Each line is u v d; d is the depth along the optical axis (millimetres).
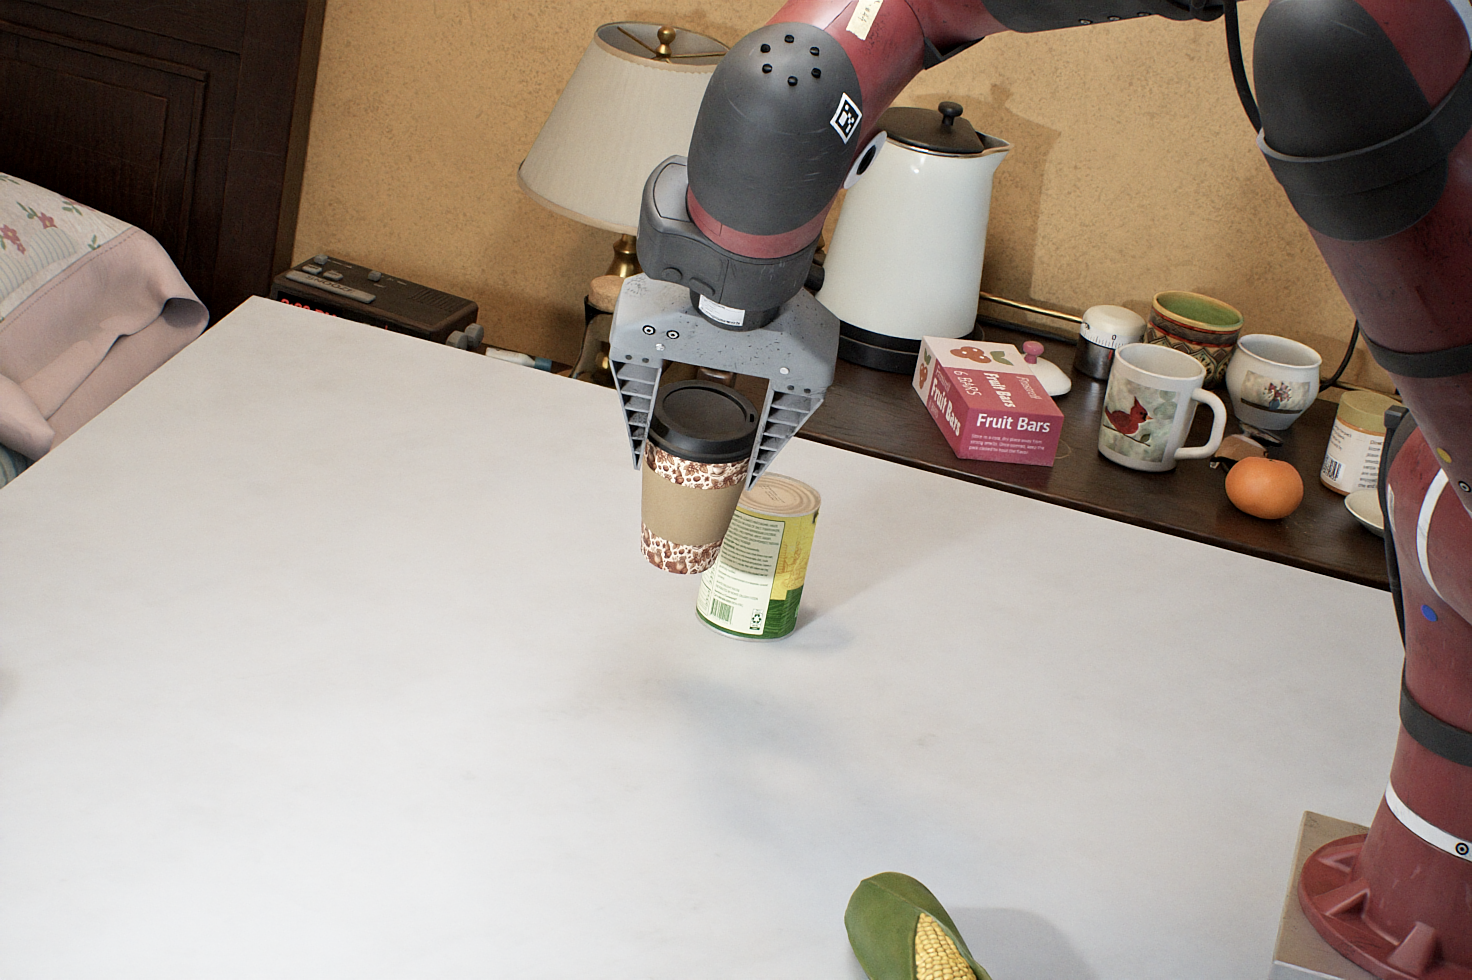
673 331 2064
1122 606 2583
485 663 2300
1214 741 2393
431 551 2450
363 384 2720
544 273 3517
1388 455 2015
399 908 1985
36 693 2147
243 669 2228
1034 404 3016
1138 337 3243
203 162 3508
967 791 2253
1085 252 3373
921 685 2391
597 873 2065
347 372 2737
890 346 3170
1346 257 1673
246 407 2634
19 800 2021
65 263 3364
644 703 2287
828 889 2098
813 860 2128
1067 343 3336
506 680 2282
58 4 3473
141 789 2059
